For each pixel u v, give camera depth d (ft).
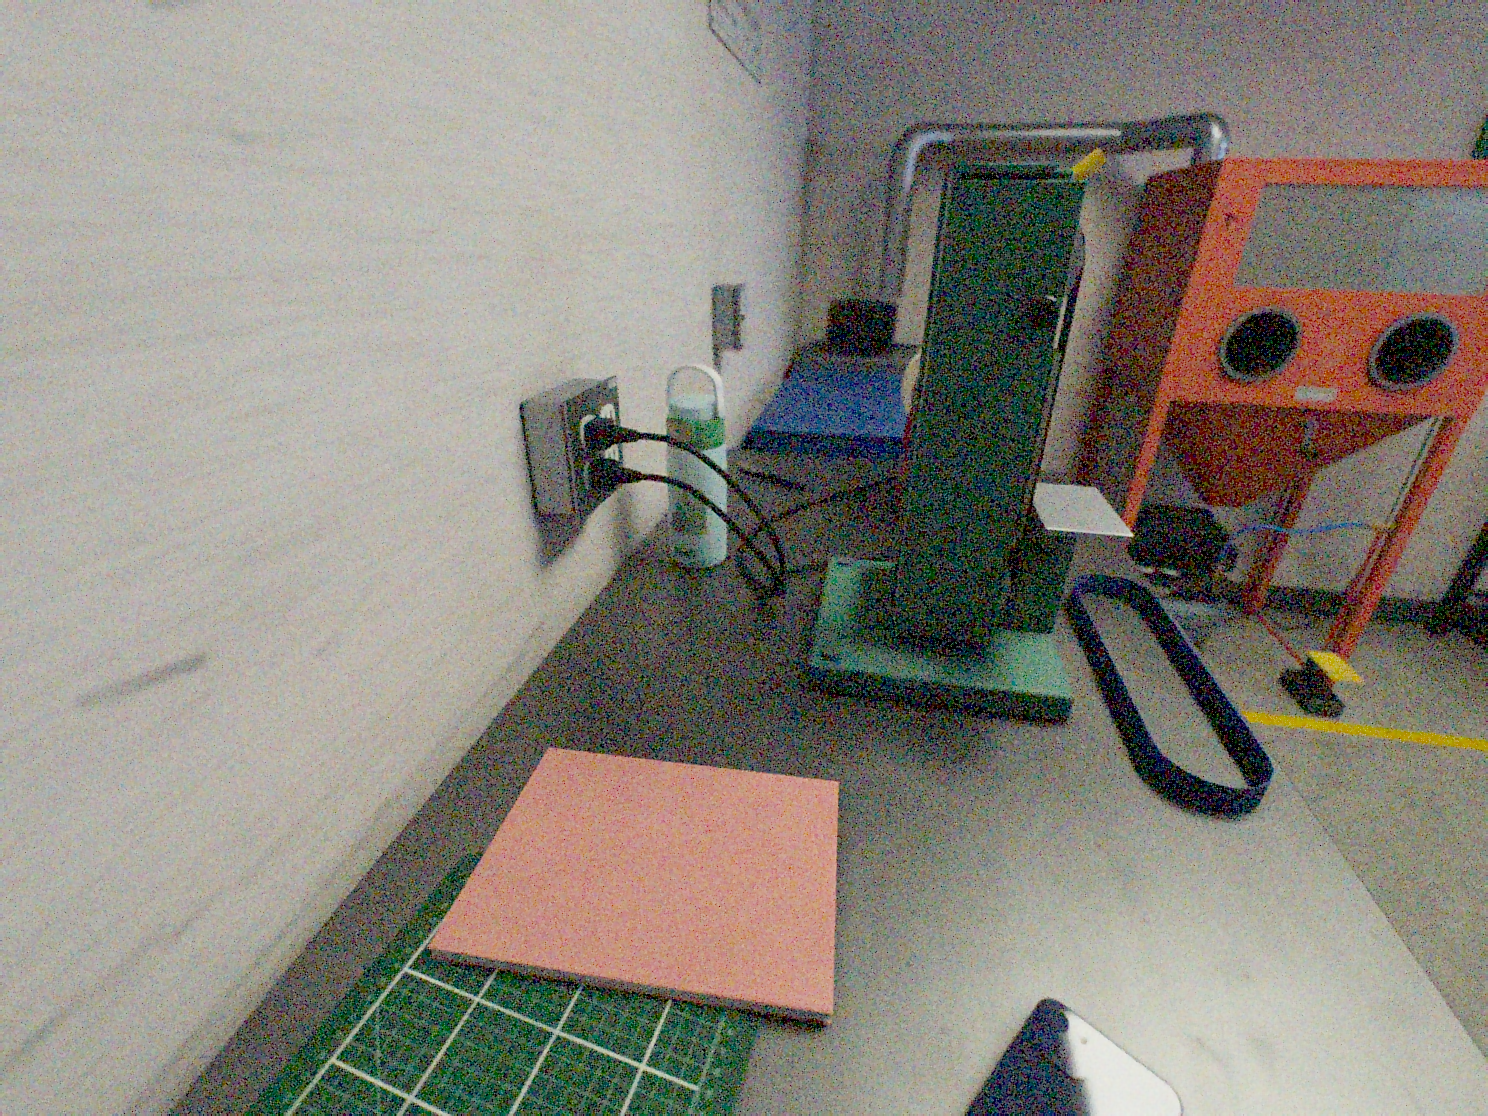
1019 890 1.380
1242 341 5.677
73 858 0.881
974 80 6.346
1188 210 5.355
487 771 1.675
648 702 1.929
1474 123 5.722
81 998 0.904
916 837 1.502
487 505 1.784
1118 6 5.885
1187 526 6.901
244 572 1.095
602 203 2.283
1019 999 1.180
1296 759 5.701
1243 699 6.451
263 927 1.199
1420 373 5.208
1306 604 7.922
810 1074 1.071
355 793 1.401
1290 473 6.105
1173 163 6.312
